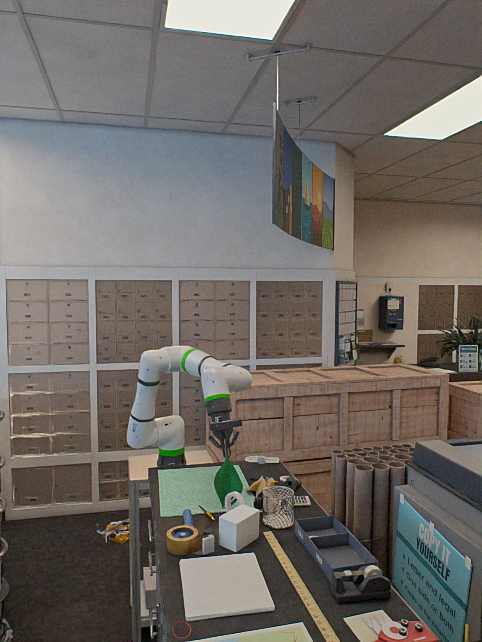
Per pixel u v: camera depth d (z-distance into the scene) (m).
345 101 3.214
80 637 2.453
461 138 3.986
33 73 2.801
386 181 5.592
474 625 1.593
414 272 6.915
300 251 4.103
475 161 4.699
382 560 2.184
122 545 3.345
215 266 3.951
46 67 2.725
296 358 4.135
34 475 3.729
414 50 2.520
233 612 1.278
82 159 3.673
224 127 3.742
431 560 1.815
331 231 4.077
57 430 3.746
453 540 1.695
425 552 1.851
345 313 4.353
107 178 3.721
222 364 2.122
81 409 3.776
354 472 2.226
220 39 2.418
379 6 2.127
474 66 2.696
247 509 1.688
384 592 1.345
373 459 2.316
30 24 2.278
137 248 3.804
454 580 1.686
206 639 1.188
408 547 1.966
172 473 2.256
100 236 3.737
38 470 3.733
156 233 3.830
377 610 1.298
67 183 3.660
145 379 2.259
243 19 2.230
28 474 3.719
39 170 3.610
